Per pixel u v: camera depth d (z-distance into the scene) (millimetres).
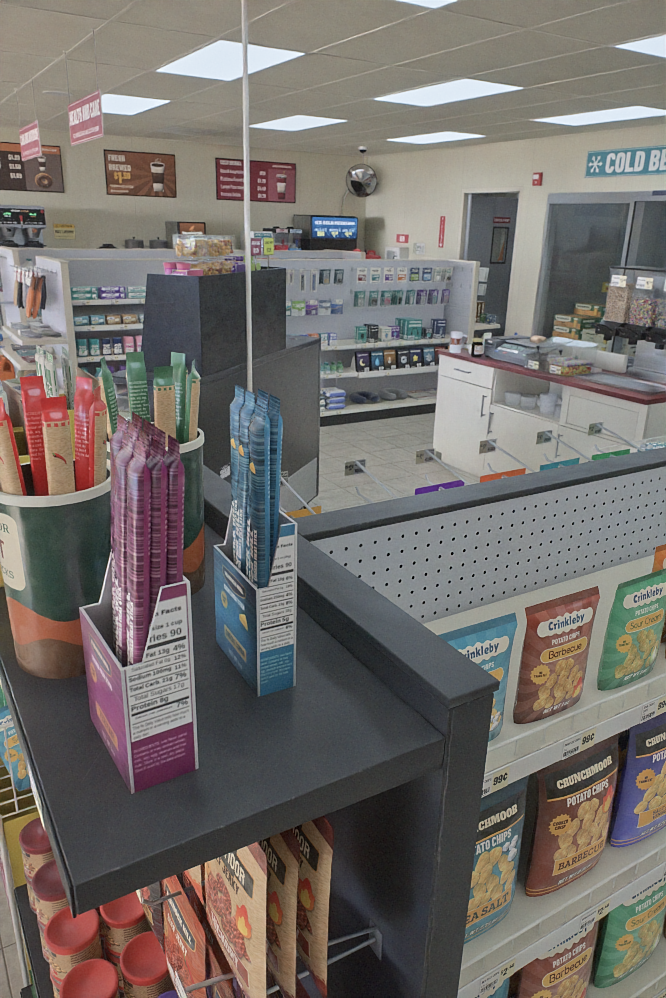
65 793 613
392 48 4363
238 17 3797
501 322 10466
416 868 782
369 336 6729
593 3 3397
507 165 8828
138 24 3989
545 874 1040
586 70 4806
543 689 952
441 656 746
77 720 702
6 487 700
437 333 7101
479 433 5212
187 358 3108
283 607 724
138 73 5326
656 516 1461
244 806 604
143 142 9497
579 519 1338
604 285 9261
